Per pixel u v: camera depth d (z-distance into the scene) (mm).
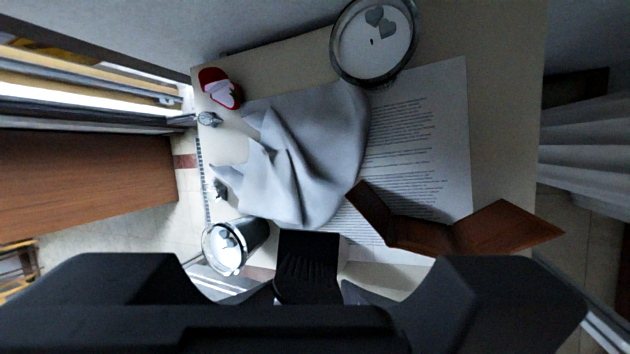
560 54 563
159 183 1559
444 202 294
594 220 826
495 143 264
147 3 278
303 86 345
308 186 344
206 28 339
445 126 280
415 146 297
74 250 2493
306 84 343
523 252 270
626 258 788
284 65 352
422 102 286
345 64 237
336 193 329
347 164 331
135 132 1409
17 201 989
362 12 224
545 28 234
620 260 816
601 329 356
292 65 347
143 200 1461
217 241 353
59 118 970
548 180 530
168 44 377
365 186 311
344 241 338
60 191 1111
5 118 865
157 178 1547
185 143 1580
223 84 368
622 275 803
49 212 1076
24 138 1010
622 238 806
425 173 297
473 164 276
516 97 251
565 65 658
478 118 267
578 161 389
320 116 337
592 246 839
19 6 270
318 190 336
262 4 293
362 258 350
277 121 357
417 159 298
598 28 437
